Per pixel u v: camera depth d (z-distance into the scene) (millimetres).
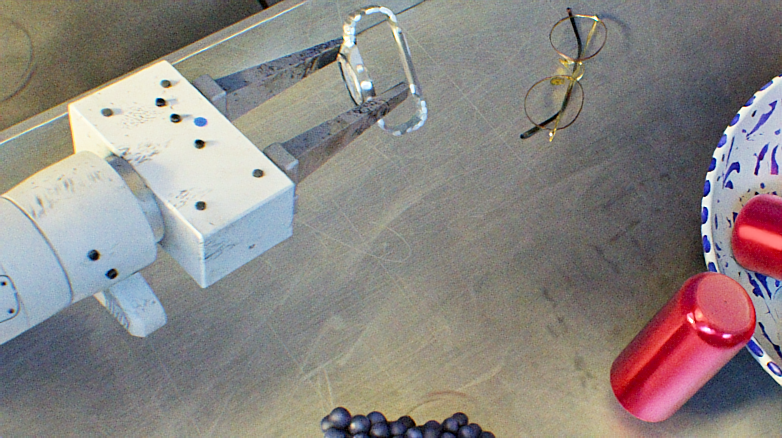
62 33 2162
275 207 759
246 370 978
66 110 993
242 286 1008
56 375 973
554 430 963
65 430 954
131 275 768
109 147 745
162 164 745
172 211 729
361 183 1052
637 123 1084
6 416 958
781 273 933
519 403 972
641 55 1115
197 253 736
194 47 1022
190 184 741
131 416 960
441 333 995
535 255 1027
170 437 954
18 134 983
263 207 748
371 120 837
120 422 958
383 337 993
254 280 1011
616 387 928
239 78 814
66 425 956
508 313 1004
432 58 1107
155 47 2155
